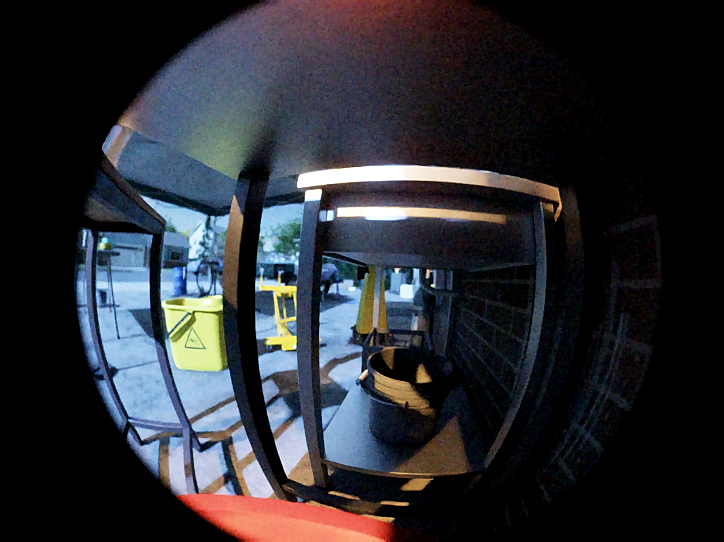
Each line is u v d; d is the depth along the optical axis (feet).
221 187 9.716
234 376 0.762
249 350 0.811
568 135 0.289
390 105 0.432
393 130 0.553
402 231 1.135
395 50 0.229
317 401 1.140
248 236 0.802
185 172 6.831
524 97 0.254
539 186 0.818
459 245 1.070
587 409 0.343
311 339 1.100
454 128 0.491
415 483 1.199
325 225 1.229
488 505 0.444
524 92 0.237
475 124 0.444
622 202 0.274
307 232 1.117
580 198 0.467
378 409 1.411
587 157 0.317
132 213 0.465
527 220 0.977
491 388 1.574
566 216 0.570
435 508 0.594
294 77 0.301
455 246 1.074
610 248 0.405
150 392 1.277
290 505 0.251
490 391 1.575
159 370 1.948
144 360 1.891
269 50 0.187
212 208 11.684
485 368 1.856
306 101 0.404
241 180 0.774
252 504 0.198
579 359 0.452
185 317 2.488
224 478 0.765
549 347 0.856
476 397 1.887
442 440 1.324
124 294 5.215
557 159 0.435
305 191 1.170
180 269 9.447
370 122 0.518
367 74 0.314
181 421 0.913
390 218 1.150
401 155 0.709
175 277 9.207
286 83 0.317
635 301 0.230
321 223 1.158
